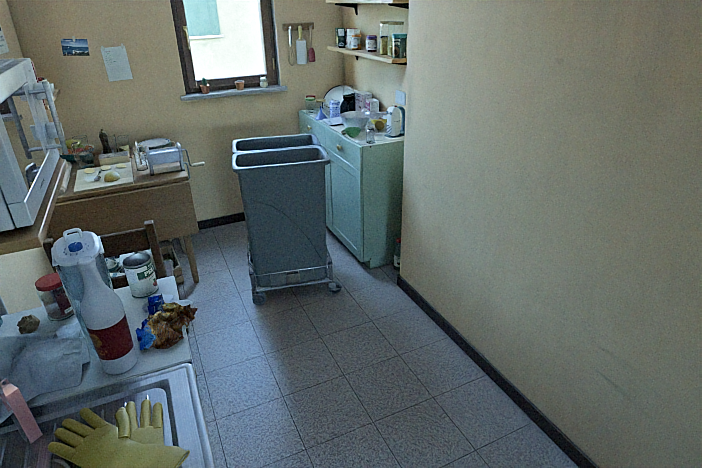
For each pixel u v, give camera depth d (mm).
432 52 2055
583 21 1338
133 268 1209
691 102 1113
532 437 1861
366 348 2366
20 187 783
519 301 1875
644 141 1249
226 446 1849
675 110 1154
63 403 927
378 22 2951
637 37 1201
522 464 1752
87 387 966
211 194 3548
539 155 1613
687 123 1133
